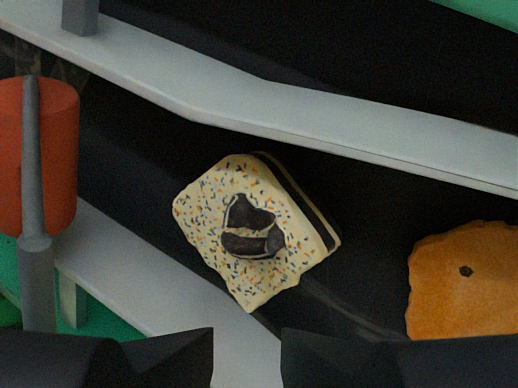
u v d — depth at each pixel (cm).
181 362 9.2
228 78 29.5
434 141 22.3
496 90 24.7
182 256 40.6
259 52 31.0
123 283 36.9
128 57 29.4
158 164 38.6
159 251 40.5
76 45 29.6
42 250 19.6
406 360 5.3
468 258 26.5
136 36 32.7
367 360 6.3
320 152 31.1
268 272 30.9
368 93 28.3
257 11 30.1
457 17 24.5
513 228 24.8
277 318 37.6
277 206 28.9
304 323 36.4
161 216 40.3
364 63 27.8
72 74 40.4
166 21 33.8
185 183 37.8
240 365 34.3
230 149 34.6
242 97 27.2
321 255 28.7
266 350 35.9
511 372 5.2
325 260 33.6
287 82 30.7
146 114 37.5
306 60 29.6
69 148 32.8
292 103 26.5
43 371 5.1
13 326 50.8
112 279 37.0
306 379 9.6
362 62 27.9
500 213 26.6
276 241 28.9
